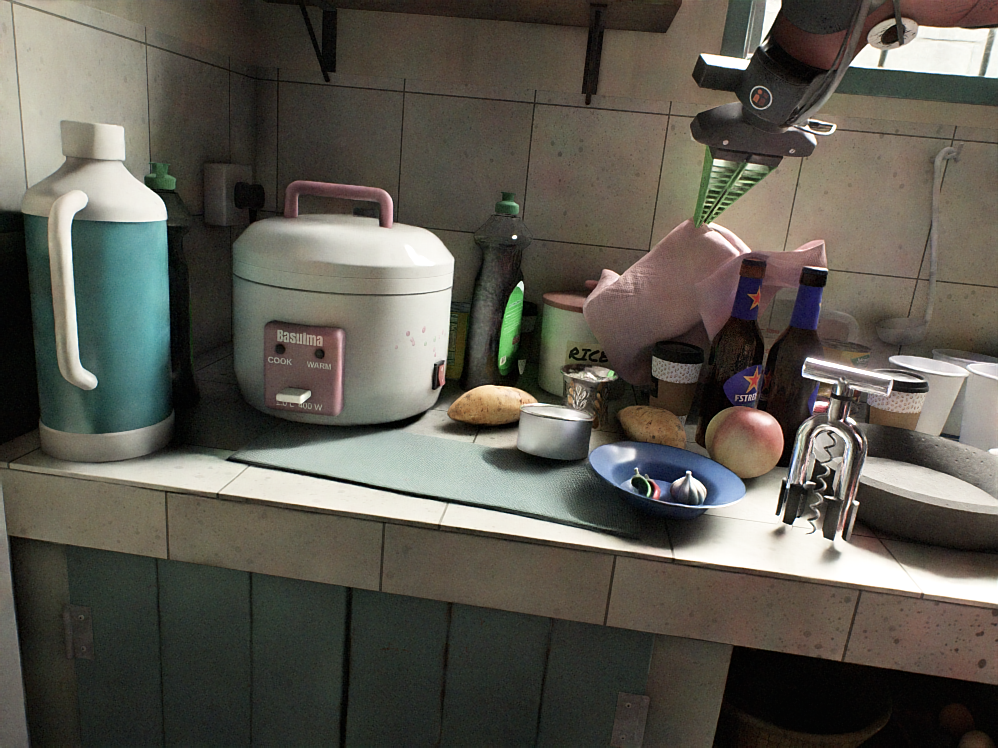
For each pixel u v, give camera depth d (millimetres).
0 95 625
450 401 928
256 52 1087
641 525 637
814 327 777
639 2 858
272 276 725
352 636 664
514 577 609
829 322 1085
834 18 603
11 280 662
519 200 1092
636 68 1030
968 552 646
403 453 739
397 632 657
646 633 627
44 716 757
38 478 640
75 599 691
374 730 689
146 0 816
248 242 750
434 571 616
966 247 1035
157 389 683
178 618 682
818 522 678
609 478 662
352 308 727
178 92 891
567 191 1081
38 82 665
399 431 801
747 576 583
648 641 629
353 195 775
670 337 877
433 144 1086
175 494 627
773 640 595
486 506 642
